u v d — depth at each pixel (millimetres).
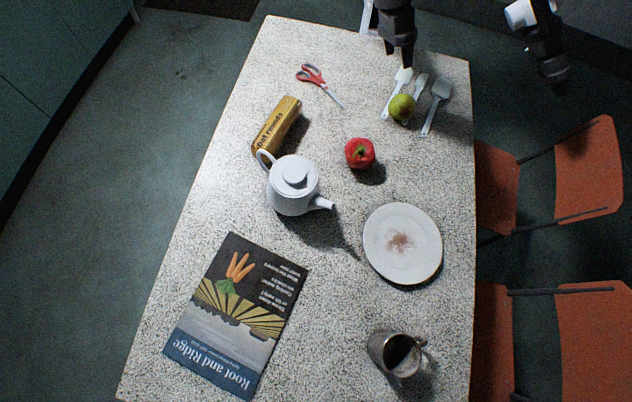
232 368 509
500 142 1635
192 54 1782
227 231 609
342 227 623
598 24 1708
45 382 1076
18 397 1044
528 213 1469
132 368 503
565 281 1335
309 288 573
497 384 763
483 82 1816
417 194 661
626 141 1721
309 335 541
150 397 487
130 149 1505
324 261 595
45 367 1098
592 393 541
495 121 1694
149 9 1949
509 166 1042
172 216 1378
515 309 1277
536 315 1268
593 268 1366
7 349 1110
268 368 516
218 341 525
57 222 1338
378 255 596
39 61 1233
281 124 642
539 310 1277
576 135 803
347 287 577
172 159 1492
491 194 996
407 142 714
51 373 1092
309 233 615
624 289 530
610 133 690
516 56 1950
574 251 1398
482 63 1888
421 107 759
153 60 1753
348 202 646
